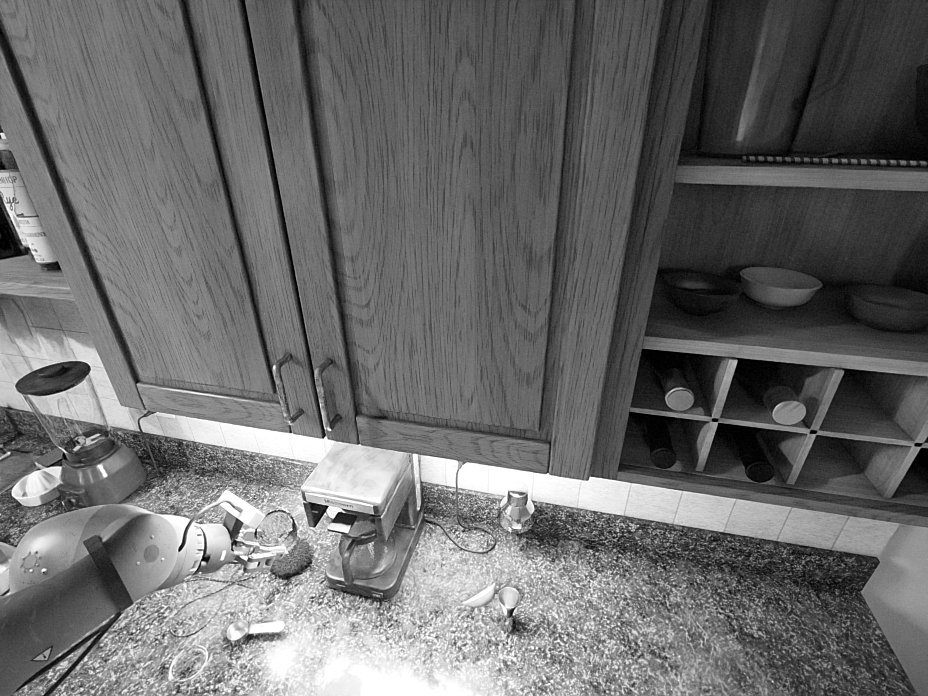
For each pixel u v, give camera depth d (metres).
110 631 0.900
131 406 0.778
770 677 0.823
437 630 0.908
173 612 0.940
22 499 1.176
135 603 0.957
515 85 0.425
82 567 0.497
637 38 0.385
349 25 0.434
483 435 0.625
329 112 0.476
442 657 0.861
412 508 1.052
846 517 0.907
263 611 0.943
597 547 1.081
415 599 0.967
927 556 0.916
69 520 0.551
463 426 0.635
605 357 0.528
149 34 0.481
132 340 0.705
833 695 0.794
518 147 0.449
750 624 0.911
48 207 0.620
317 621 0.924
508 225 0.486
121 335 0.714
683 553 1.036
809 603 0.949
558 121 0.430
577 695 0.802
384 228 0.521
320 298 0.583
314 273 0.568
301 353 0.633
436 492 1.133
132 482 1.226
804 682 0.814
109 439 1.188
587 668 0.842
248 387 0.691
